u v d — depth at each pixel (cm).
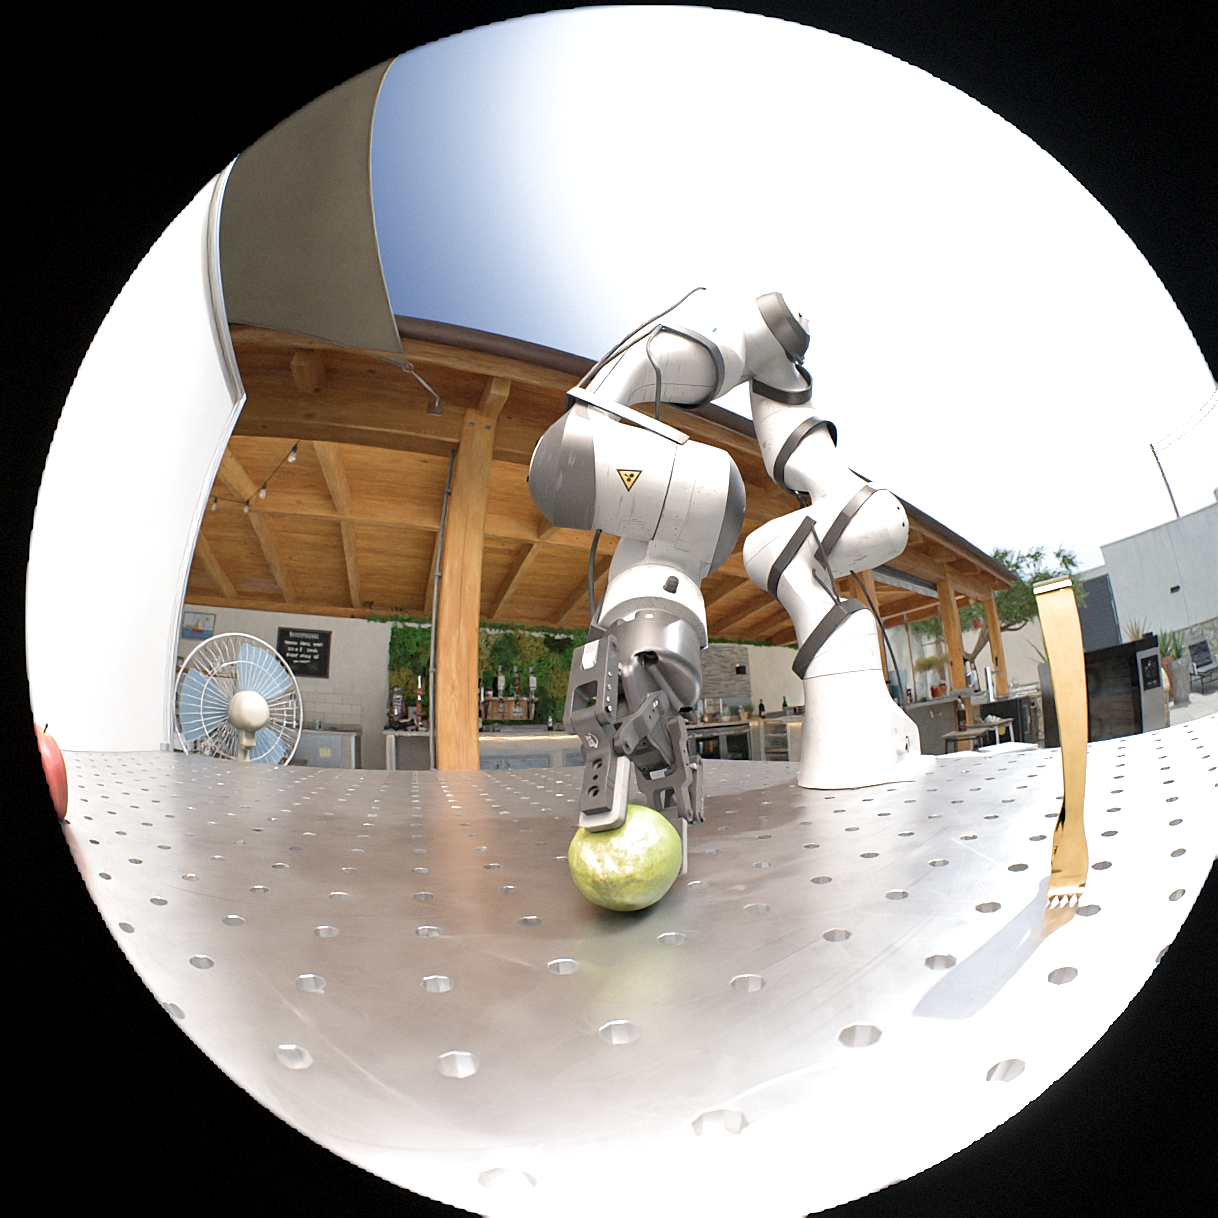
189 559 65.1
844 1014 9.0
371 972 11.1
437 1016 9.4
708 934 16.4
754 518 247.7
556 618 544.1
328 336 108.5
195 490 64.9
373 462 231.7
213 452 69.7
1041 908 10.4
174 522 57.7
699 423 193.8
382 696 404.6
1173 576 488.7
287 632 361.6
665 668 29.1
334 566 366.4
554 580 468.6
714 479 33.2
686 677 29.5
